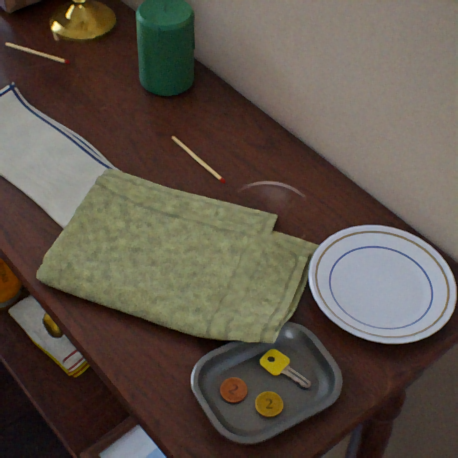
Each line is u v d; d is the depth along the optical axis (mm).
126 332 738
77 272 749
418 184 815
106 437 1289
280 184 877
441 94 733
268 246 795
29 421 1546
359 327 736
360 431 979
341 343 740
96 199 814
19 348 1422
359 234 812
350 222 844
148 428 675
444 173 778
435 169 785
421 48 726
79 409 1346
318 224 840
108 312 752
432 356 736
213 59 1006
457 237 806
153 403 690
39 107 946
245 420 679
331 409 694
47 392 1365
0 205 837
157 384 702
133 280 752
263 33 900
